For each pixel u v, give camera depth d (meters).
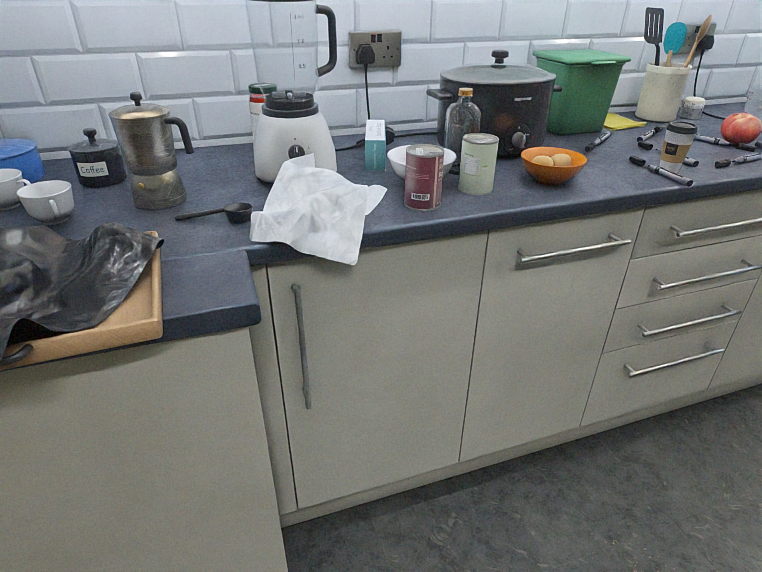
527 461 1.599
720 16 1.659
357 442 1.224
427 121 1.508
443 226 0.966
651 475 1.560
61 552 0.846
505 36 1.454
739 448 1.653
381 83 1.405
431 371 1.186
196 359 0.744
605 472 1.568
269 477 0.921
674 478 1.552
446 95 1.206
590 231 1.129
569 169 1.065
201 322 0.703
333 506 1.424
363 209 0.925
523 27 1.458
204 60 1.234
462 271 1.064
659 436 1.692
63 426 0.727
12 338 0.627
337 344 1.051
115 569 0.909
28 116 1.173
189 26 1.189
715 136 1.473
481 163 1.029
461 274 1.067
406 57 1.390
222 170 1.178
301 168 1.013
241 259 0.820
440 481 1.533
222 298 0.723
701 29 1.452
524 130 1.236
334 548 1.352
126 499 0.835
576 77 1.368
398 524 1.413
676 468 1.583
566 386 1.394
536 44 1.497
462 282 1.079
